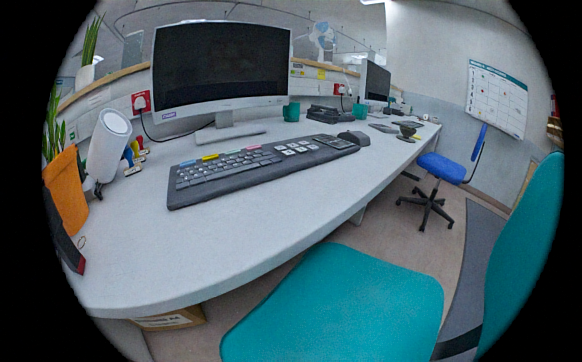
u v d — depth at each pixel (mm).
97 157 147
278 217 203
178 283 97
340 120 787
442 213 1055
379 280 307
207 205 209
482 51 753
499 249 111
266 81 547
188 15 1694
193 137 514
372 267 347
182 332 321
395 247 926
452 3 685
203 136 467
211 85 436
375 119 1034
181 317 330
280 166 300
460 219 1060
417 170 1723
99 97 230
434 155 1161
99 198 139
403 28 1533
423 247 881
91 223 90
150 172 273
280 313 242
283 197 241
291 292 292
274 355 149
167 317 284
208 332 384
